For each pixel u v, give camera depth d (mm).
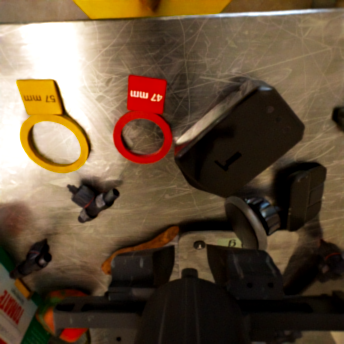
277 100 188
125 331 136
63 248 346
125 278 148
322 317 119
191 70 205
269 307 130
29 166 261
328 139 244
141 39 190
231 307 107
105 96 217
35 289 413
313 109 226
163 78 208
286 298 134
